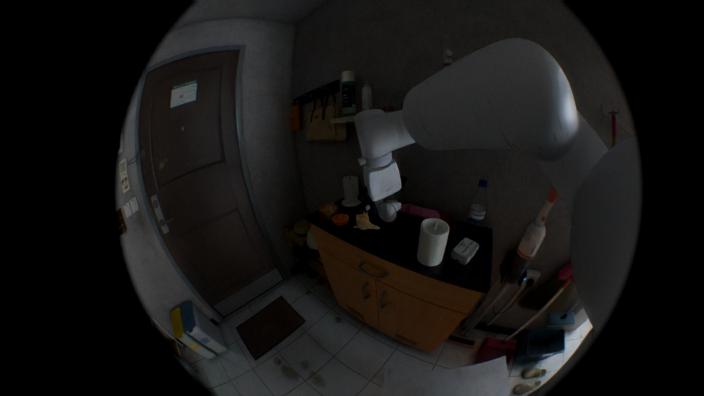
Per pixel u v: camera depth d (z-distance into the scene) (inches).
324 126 30.83
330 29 26.07
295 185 50.48
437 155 24.93
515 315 22.31
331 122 27.55
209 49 12.73
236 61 22.20
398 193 20.30
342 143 35.69
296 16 25.93
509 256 19.87
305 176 49.58
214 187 27.47
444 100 4.12
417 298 19.62
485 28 12.18
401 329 26.07
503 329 24.35
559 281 13.29
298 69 36.55
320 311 39.77
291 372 18.08
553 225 15.64
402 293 20.99
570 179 3.03
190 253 20.10
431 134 5.65
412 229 24.29
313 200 51.26
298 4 20.32
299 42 32.85
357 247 22.08
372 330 34.69
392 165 16.82
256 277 39.50
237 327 24.77
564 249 14.26
